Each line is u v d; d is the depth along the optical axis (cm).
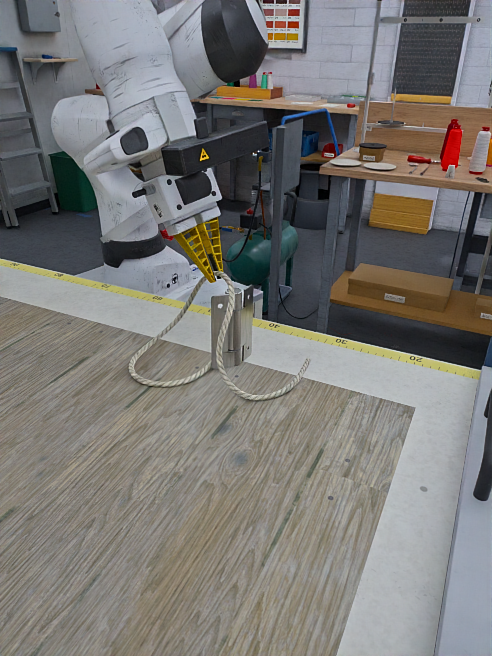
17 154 378.8
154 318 79.1
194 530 45.1
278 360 69.4
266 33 61.3
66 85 428.0
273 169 225.3
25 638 36.9
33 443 54.3
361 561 42.8
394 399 62.4
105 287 88.4
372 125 239.6
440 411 60.6
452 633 34.5
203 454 53.3
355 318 274.9
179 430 56.5
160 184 57.5
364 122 240.8
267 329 76.8
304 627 38.0
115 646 36.5
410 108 240.6
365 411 60.0
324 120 410.9
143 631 37.5
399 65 368.4
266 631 37.6
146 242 103.9
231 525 45.6
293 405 60.7
